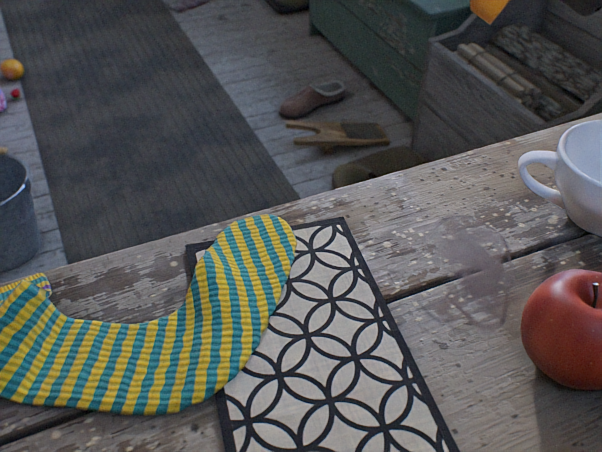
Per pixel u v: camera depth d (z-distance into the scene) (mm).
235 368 402
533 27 1937
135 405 386
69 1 2918
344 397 393
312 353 417
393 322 437
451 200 541
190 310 439
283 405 388
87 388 394
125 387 395
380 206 534
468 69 1691
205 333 421
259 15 2855
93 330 426
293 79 2435
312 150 2085
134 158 2035
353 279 467
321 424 379
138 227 1791
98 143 2097
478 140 1728
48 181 1946
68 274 473
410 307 451
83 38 2651
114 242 1747
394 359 414
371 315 441
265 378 402
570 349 369
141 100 2301
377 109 2278
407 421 381
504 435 379
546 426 384
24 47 2578
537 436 379
